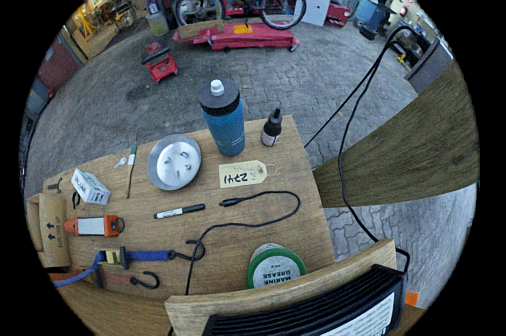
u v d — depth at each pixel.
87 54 2.025
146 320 0.156
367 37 2.101
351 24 2.346
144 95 1.467
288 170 0.354
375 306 0.063
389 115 1.410
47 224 0.187
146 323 0.147
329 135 1.292
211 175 0.350
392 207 1.064
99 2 2.304
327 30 2.048
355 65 1.695
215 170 0.354
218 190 0.338
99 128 1.338
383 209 1.066
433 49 0.069
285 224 0.314
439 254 0.791
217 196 0.334
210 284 0.270
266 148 0.373
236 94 0.196
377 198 0.226
